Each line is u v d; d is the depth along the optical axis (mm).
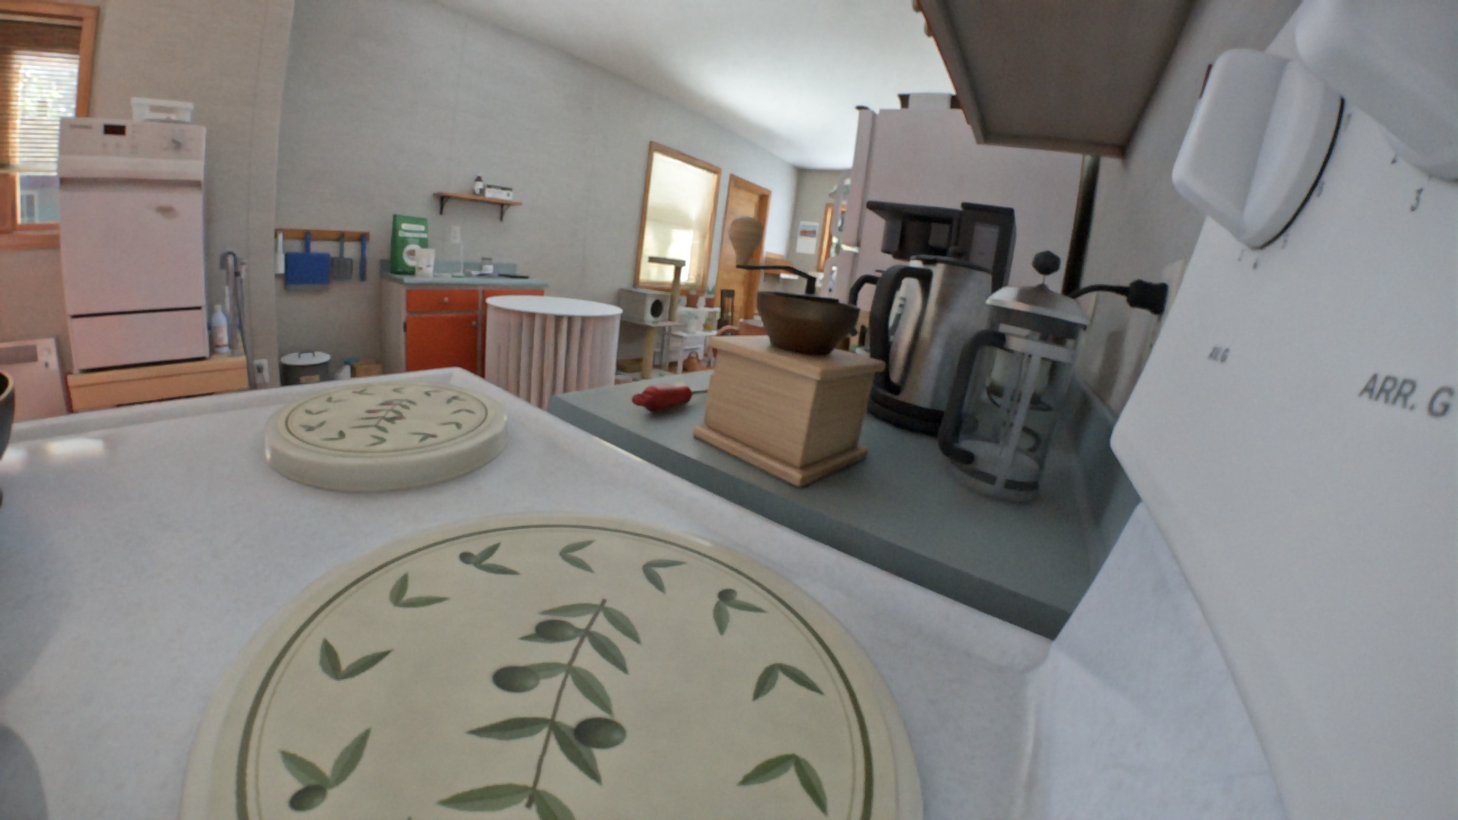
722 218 5191
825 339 416
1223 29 227
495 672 151
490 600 187
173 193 1098
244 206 1700
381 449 302
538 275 3599
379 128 2411
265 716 109
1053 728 144
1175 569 116
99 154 889
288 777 94
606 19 2621
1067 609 246
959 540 328
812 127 4327
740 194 5475
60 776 72
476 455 340
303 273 2284
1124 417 164
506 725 131
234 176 1629
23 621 110
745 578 226
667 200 4511
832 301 465
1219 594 58
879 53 2548
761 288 6209
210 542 199
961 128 1280
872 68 2781
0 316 1177
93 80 1250
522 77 3000
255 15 1460
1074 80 530
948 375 560
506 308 2425
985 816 122
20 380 1253
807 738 139
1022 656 195
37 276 1281
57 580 136
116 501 201
